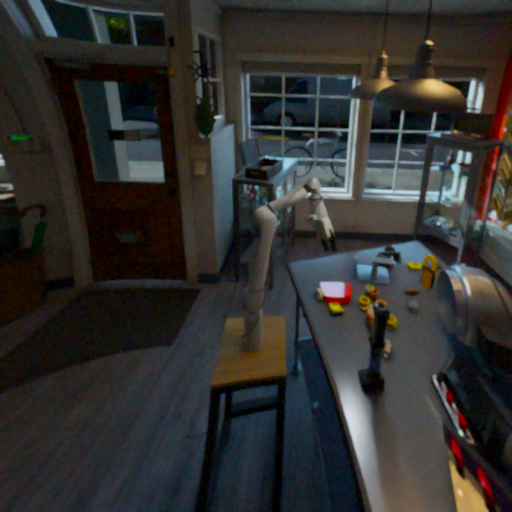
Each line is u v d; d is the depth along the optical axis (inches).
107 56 86.74
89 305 99.47
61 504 67.41
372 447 38.76
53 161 96.07
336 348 48.39
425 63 34.75
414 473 38.22
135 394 75.56
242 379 49.65
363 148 128.21
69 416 75.91
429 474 38.49
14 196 109.25
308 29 115.95
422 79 34.63
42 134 93.74
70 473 69.55
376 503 36.43
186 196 98.49
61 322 95.68
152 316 93.23
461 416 40.91
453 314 53.68
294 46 117.65
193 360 80.09
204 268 106.89
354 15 113.88
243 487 63.21
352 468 38.23
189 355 81.35
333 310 54.55
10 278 96.63
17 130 93.48
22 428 77.19
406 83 34.66
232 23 115.51
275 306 98.36
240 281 109.91
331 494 54.81
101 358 83.94
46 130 93.40
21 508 68.94
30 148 93.89
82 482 68.22
